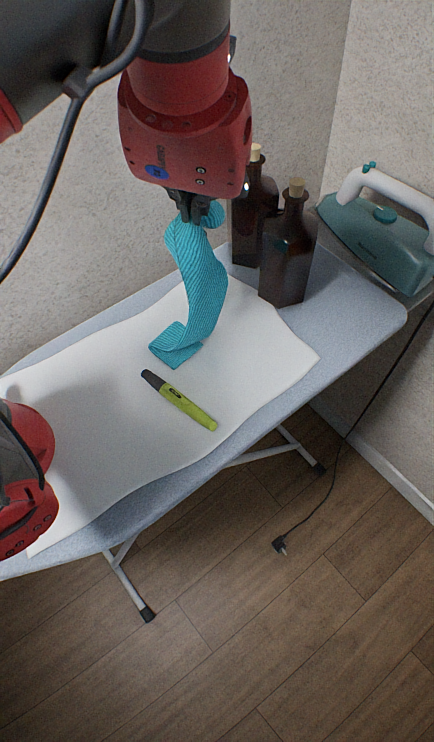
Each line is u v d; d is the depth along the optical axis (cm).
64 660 109.3
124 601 118.4
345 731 99.2
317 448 144.0
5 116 14.1
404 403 108.3
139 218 62.6
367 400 121.9
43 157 46.5
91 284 65.4
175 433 52.9
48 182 16.4
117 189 56.5
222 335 61.3
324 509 132.6
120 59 13.9
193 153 28.4
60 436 52.8
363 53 61.7
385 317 62.9
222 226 76.4
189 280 47.4
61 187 50.8
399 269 64.3
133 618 115.9
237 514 132.2
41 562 44.6
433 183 66.5
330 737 98.5
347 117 72.1
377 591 118.9
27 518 30.6
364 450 138.6
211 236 76.3
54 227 54.1
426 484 121.3
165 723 101.1
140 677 107.4
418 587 119.0
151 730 100.0
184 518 131.7
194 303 50.9
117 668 108.6
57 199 51.6
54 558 44.9
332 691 104.9
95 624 114.9
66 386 56.9
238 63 54.0
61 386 56.9
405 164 68.7
